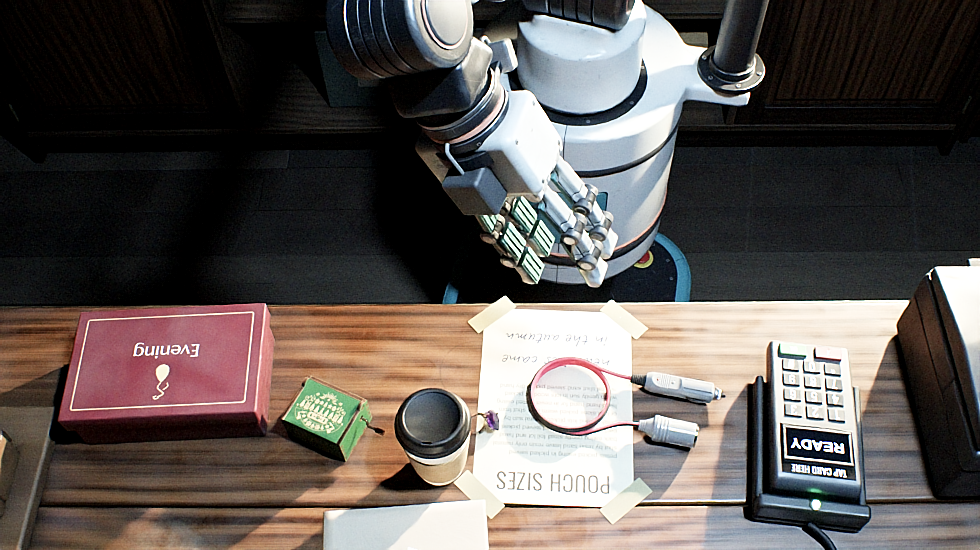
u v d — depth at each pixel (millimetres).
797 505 859
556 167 724
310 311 1022
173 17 1978
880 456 926
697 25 2145
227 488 915
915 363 944
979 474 848
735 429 943
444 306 1024
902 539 881
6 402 966
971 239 2188
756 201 2253
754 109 2192
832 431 886
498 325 1009
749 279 2136
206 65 2076
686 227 2214
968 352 842
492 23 1359
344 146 2341
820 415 898
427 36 592
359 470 924
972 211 2232
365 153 2344
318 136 2311
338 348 997
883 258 2162
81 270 2167
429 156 702
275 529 893
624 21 1150
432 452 825
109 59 2063
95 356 923
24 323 1017
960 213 2229
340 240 2204
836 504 859
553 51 1179
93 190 2293
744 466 922
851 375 974
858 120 2221
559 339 1000
